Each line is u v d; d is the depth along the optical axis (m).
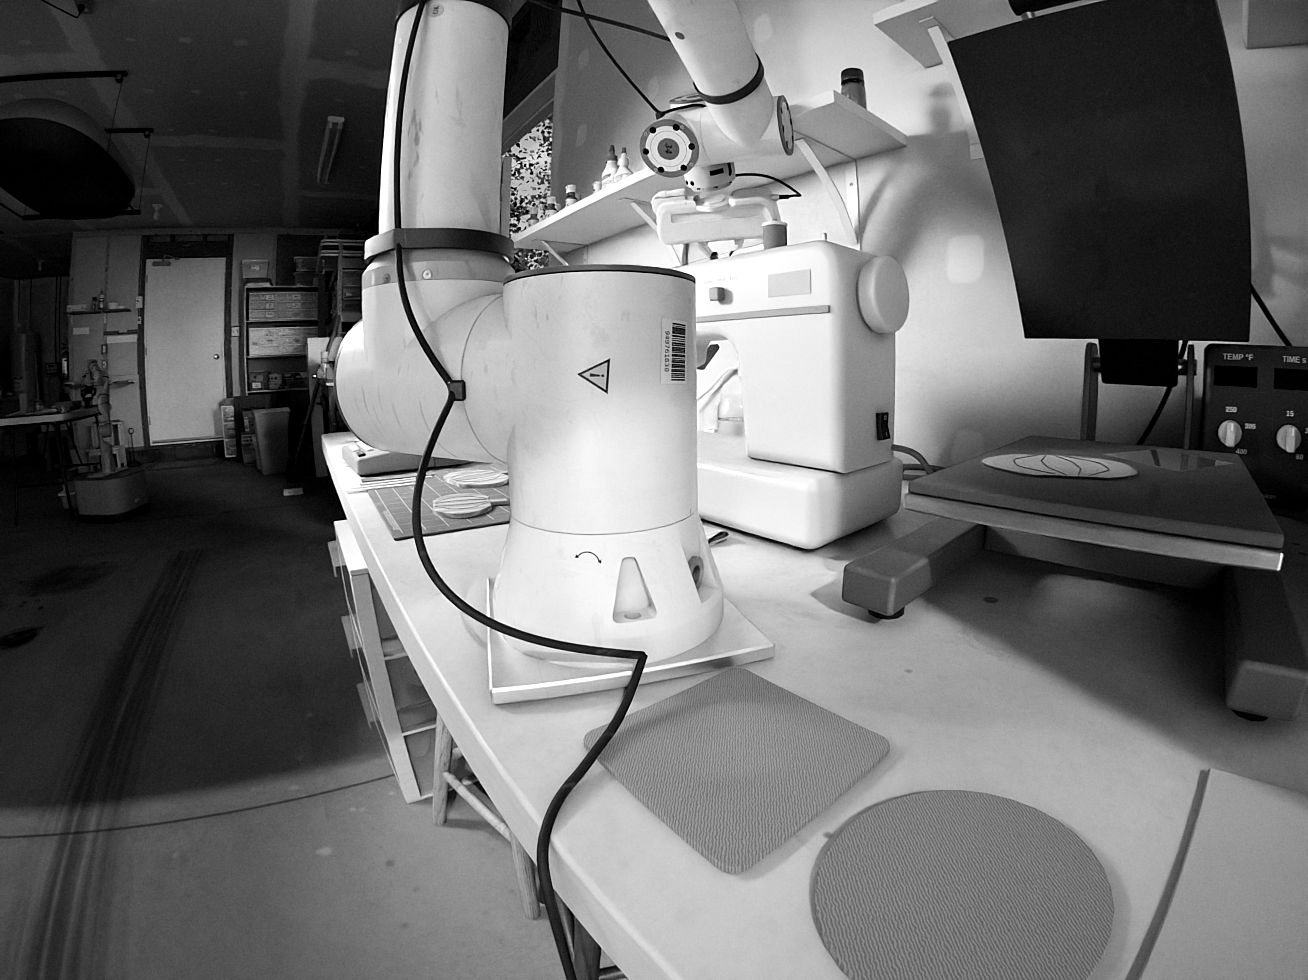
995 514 0.285
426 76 0.312
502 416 0.292
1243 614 0.188
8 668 0.814
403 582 0.391
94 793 0.592
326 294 5.272
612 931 0.129
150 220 3.859
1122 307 0.401
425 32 0.308
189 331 4.522
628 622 0.271
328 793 0.859
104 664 1.048
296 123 2.811
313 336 5.207
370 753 1.022
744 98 0.540
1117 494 0.263
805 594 0.383
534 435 0.281
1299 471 0.313
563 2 1.734
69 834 0.459
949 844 0.141
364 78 2.464
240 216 4.418
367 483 0.716
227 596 1.712
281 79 2.248
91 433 3.813
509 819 0.199
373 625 0.858
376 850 0.738
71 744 0.687
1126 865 0.110
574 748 0.214
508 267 0.367
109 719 0.835
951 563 0.367
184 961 0.356
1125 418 0.597
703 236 0.854
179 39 1.591
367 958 0.499
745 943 0.115
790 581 0.409
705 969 0.106
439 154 0.322
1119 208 0.355
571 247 1.663
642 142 0.649
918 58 0.734
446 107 0.319
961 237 0.767
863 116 0.724
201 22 1.543
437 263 0.321
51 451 4.558
